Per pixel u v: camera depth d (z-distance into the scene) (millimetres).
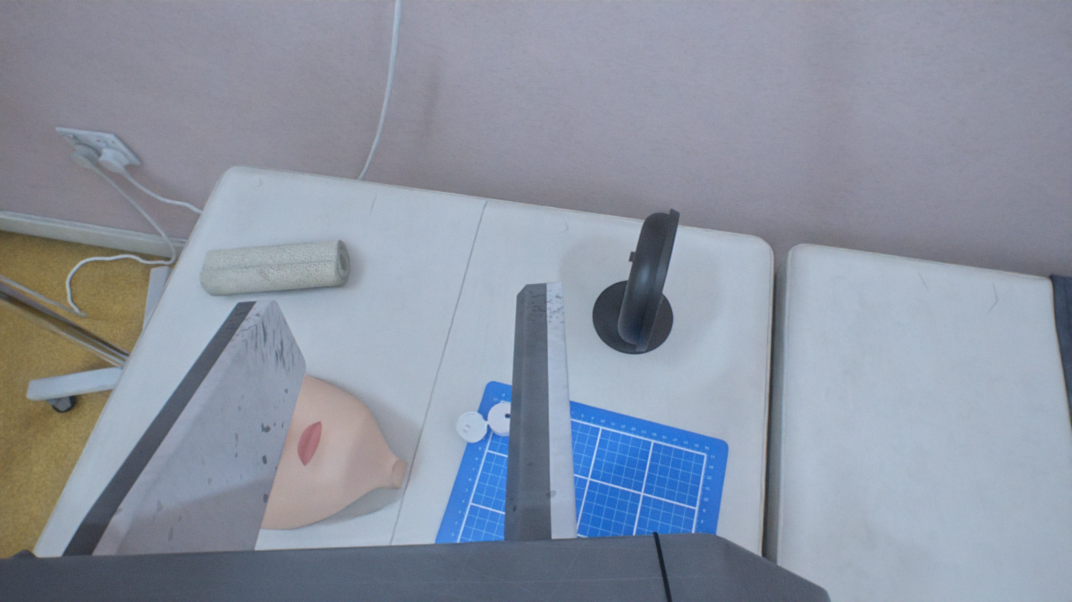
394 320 638
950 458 553
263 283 623
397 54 725
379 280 659
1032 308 611
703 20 602
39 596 59
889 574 515
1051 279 629
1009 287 622
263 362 113
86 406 1293
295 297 655
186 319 650
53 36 816
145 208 1254
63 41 822
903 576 513
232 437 101
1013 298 617
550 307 109
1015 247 819
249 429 107
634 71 677
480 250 670
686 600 54
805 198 815
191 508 89
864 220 832
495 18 649
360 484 501
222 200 715
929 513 534
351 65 757
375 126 858
